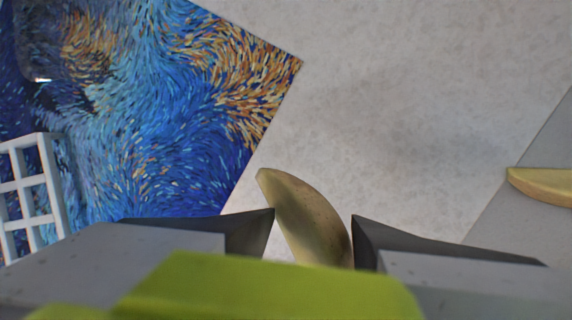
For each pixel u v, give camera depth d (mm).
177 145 263
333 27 220
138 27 265
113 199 286
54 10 289
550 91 187
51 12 291
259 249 98
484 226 202
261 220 99
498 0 191
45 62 297
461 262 53
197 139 257
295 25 228
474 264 52
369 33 214
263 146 242
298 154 234
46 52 296
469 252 61
